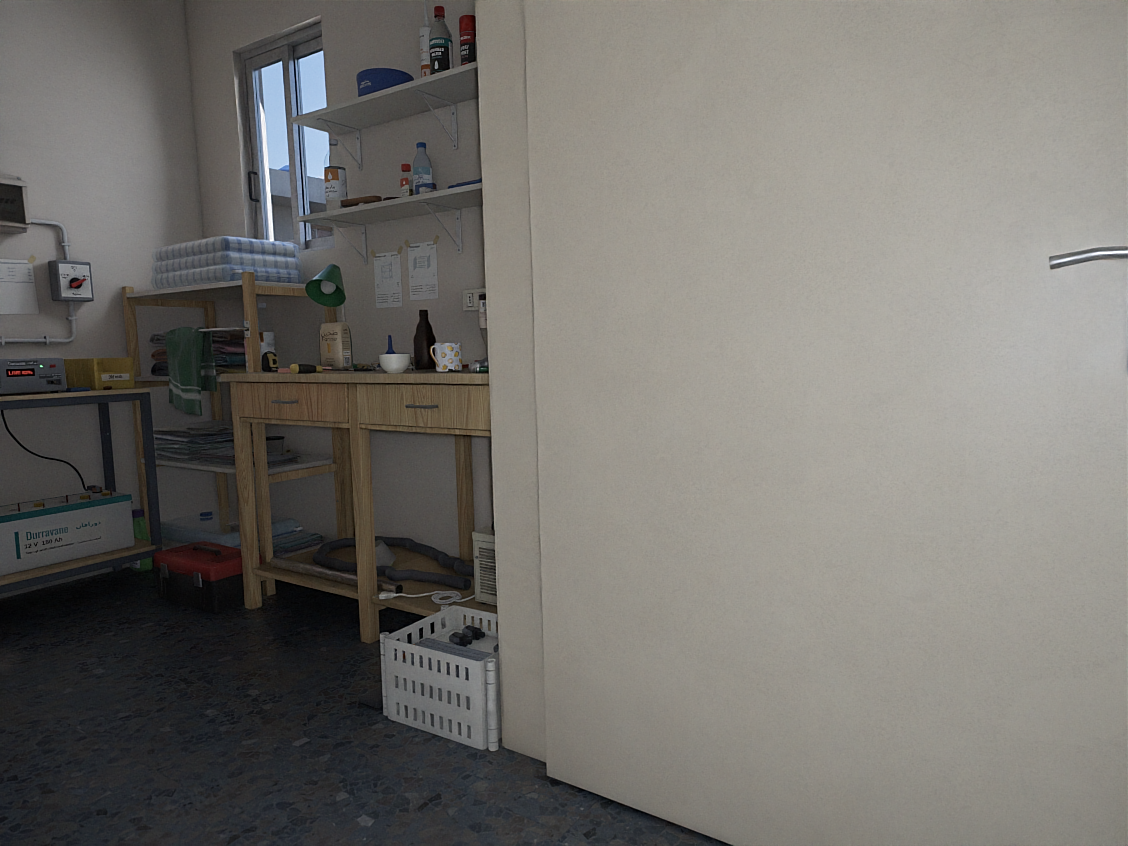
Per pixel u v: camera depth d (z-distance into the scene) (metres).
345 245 3.056
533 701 1.695
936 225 1.104
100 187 3.237
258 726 1.896
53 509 2.842
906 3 1.100
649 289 1.376
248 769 1.704
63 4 3.110
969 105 1.068
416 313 2.869
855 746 1.245
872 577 1.203
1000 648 1.111
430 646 1.959
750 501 1.305
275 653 2.350
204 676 2.200
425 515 2.947
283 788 1.625
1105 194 0.993
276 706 1.999
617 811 1.511
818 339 1.214
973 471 1.108
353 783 1.634
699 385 1.338
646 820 1.481
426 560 2.791
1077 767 1.073
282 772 1.686
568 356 1.490
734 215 1.273
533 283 1.521
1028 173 1.037
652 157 1.347
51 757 1.788
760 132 1.235
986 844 1.149
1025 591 1.086
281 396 2.529
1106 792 1.057
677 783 1.444
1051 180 1.023
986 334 1.082
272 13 3.167
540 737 1.693
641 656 1.462
